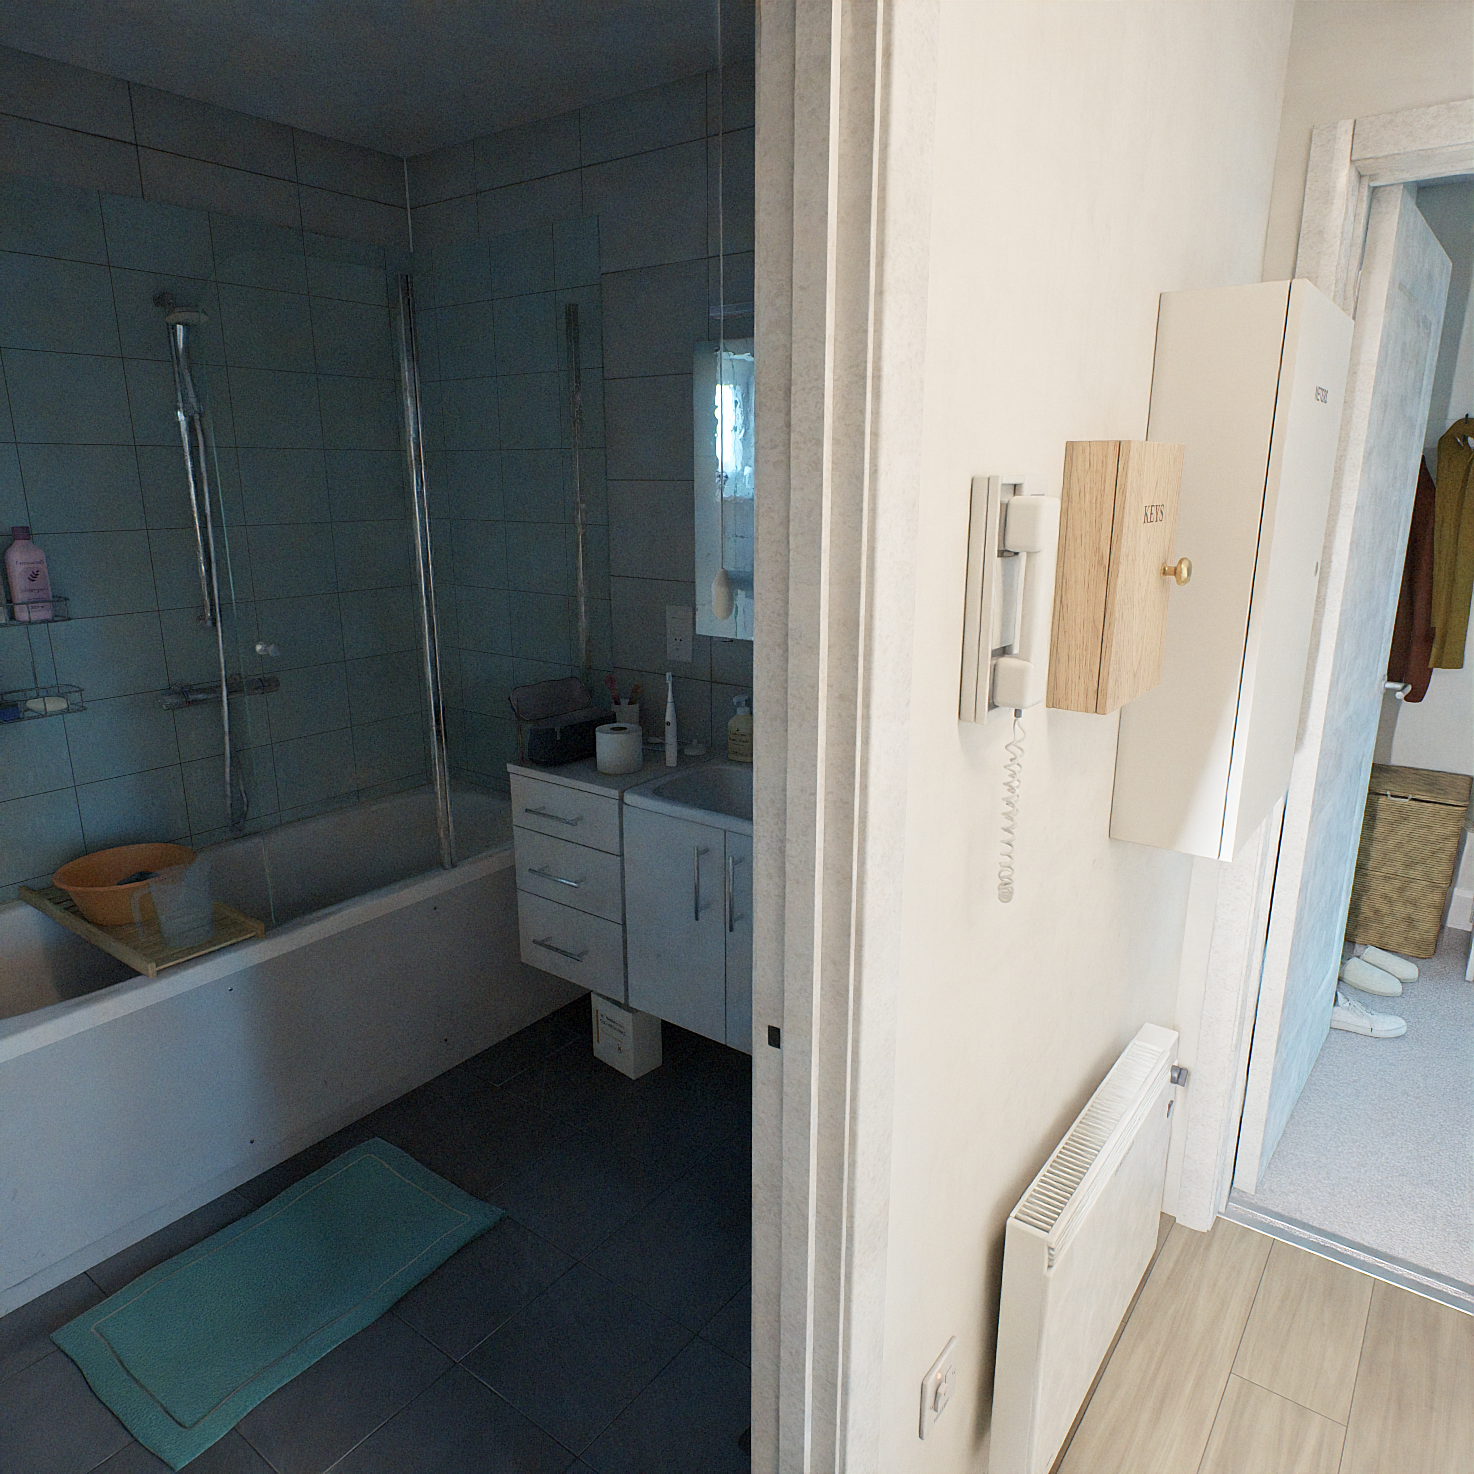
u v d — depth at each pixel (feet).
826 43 2.385
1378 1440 5.503
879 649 2.718
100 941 7.070
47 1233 6.354
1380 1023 9.421
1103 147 3.556
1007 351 3.175
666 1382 5.852
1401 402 6.938
